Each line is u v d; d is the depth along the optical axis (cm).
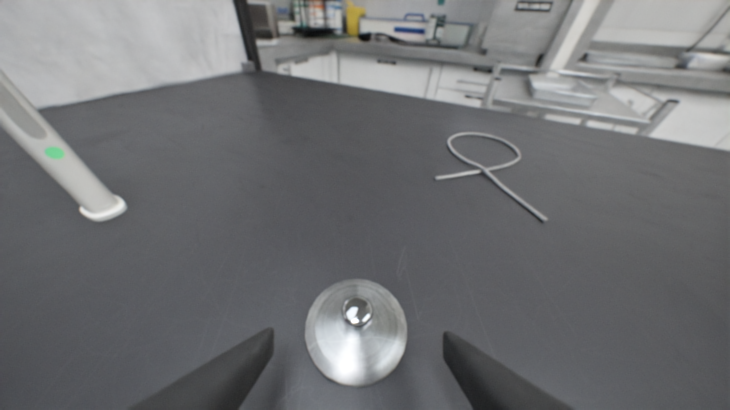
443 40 134.1
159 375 12.9
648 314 16.7
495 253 20.5
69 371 12.9
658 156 37.4
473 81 111.3
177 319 15.2
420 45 118.0
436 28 121.7
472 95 114.9
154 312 15.5
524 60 96.2
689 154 38.4
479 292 17.5
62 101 44.4
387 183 28.3
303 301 16.5
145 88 54.4
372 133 39.9
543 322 16.0
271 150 33.7
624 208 26.3
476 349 9.9
